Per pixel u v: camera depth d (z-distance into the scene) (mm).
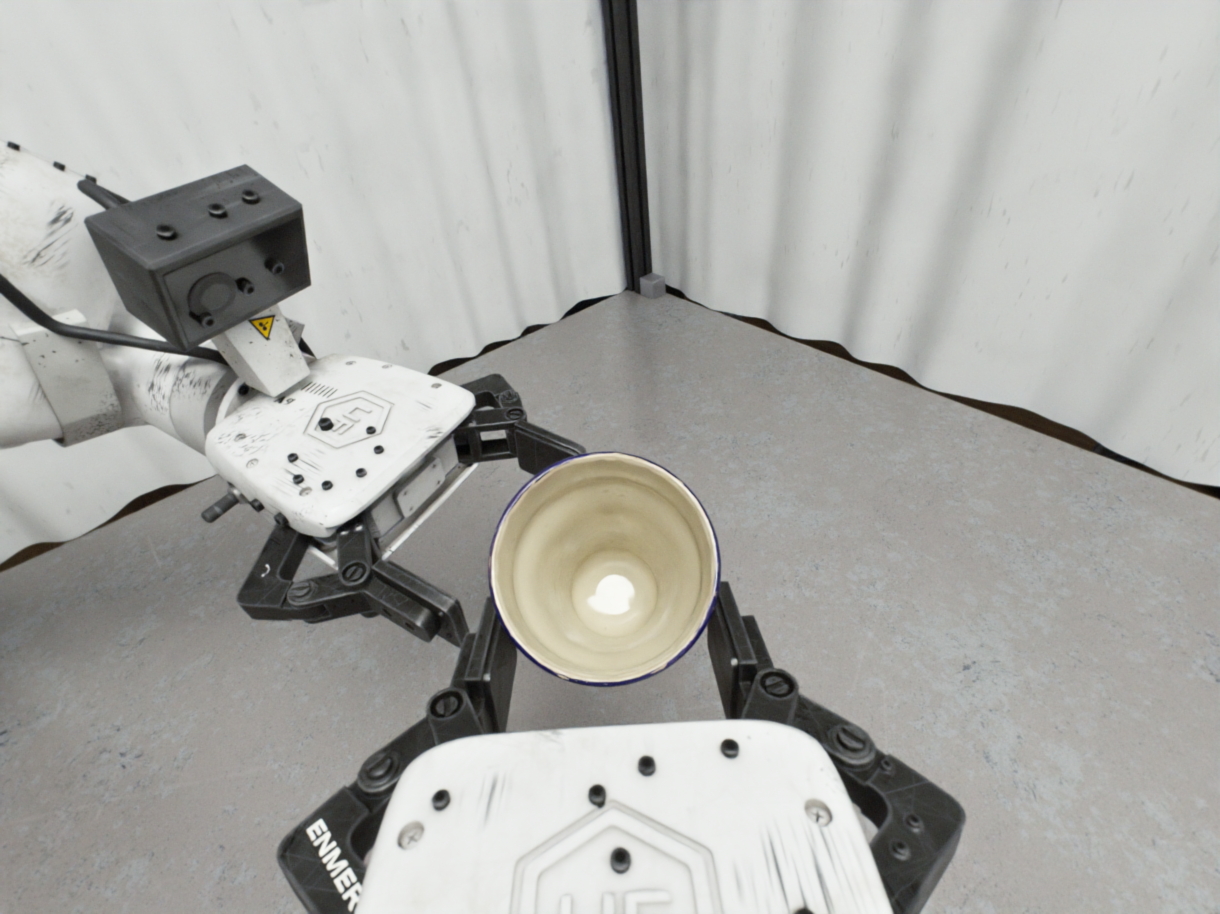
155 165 660
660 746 124
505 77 835
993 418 725
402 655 555
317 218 770
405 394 276
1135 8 484
